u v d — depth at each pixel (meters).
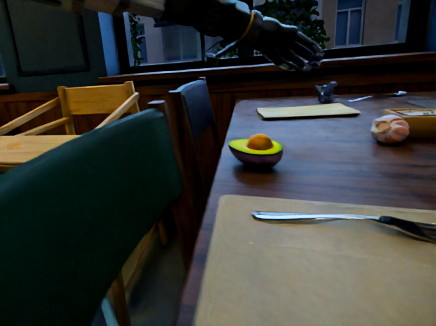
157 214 0.364
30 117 0.950
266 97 0.987
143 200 0.338
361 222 0.240
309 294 0.174
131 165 0.324
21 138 0.748
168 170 0.402
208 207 0.294
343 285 0.178
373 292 0.172
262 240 0.228
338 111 0.642
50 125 0.998
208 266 0.204
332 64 0.930
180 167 0.441
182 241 0.454
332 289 0.176
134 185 0.324
